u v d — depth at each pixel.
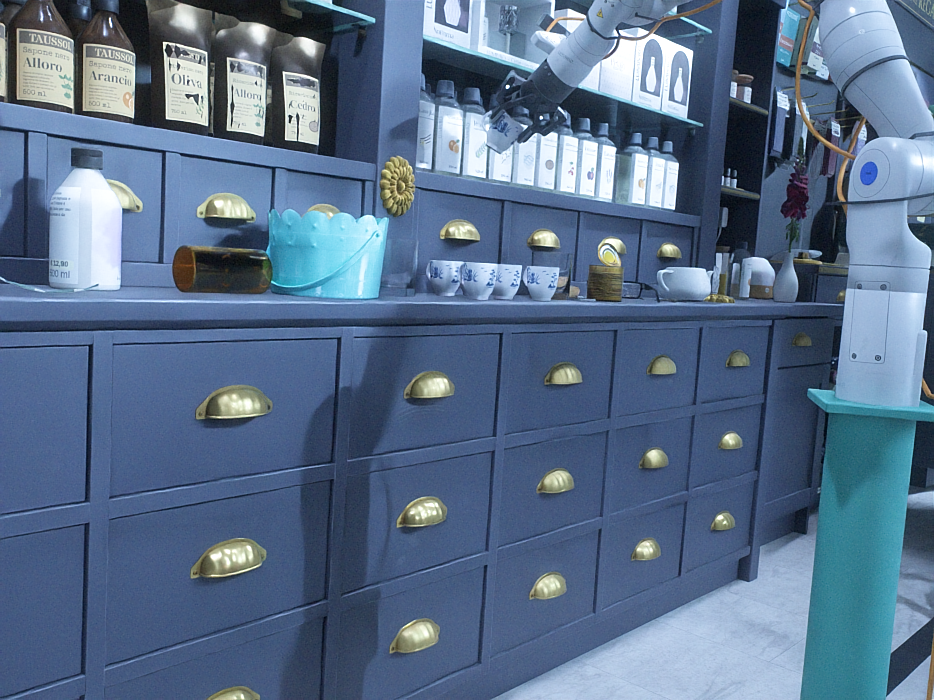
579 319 1.723
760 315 2.294
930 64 4.809
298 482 1.278
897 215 1.076
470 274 1.560
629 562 2.004
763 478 2.462
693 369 2.120
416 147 1.655
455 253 1.786
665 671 1.892
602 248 1.869
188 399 1.139
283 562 1.282
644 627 2.117
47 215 1.197
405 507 1.453
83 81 1.254
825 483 1.160
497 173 1.876
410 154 1.646
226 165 1.385
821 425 2.914
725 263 2.879
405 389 1.420
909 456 1.119
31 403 0.997
